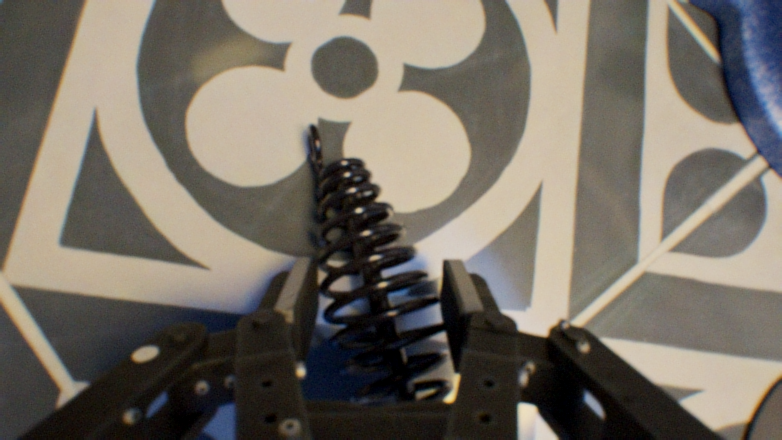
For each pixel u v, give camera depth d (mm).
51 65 175
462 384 83
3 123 169
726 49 212
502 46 201
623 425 85
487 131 194
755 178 207
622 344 185
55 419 79
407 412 85
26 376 156
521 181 192
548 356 107
